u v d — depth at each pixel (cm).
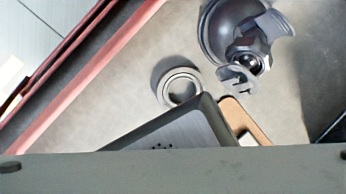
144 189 7.3
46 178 8.3
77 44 47.4
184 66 23.3
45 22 95.1
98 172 8.5
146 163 9.1
